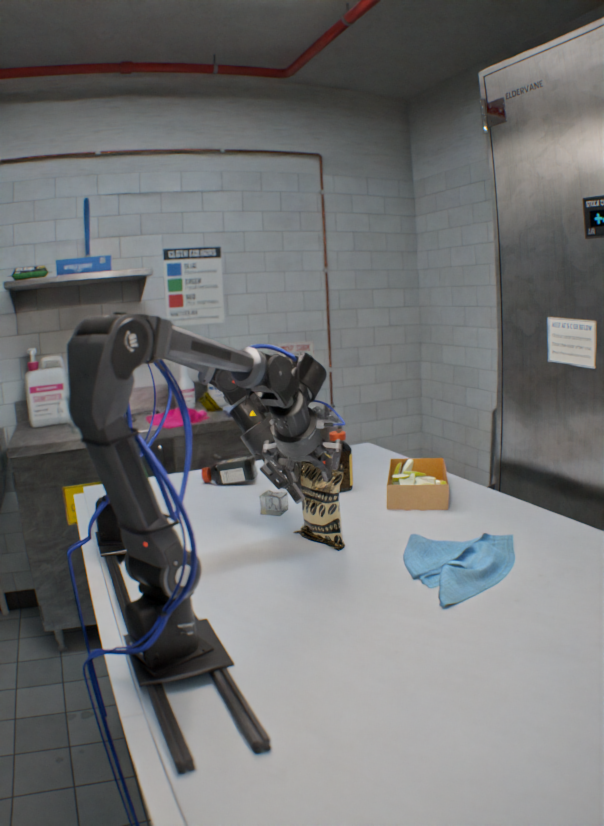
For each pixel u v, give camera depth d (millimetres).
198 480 1585
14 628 2336
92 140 2352
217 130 2575
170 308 2619
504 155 1337
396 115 2933
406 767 520
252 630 819
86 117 2319
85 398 590
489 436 2735
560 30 1858
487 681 652
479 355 2737
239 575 1003
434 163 2830
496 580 915
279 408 871
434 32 2044
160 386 2641
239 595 929
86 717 1765
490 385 2688
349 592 923
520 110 1246
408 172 3013
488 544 998
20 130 2206
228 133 2598
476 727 569
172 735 562
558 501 1329
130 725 601
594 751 493
